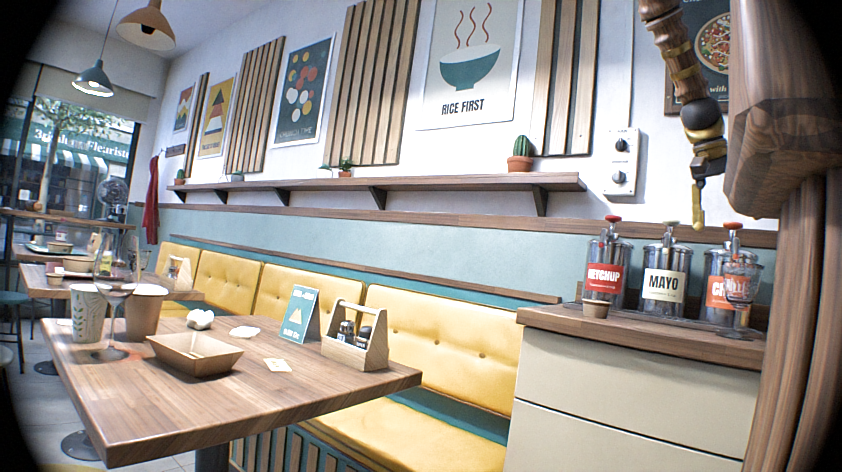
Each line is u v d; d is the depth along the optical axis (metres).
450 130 1.573
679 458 0.631
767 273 0.932
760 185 0.242
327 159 1.976
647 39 1.157
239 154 2.541
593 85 1.234
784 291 0.237
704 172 0.642
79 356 0.618
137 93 3.476
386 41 1.809
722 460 0.591
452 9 1.618
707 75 1.039
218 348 0.737
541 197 1.259
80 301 0.679
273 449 1.301
